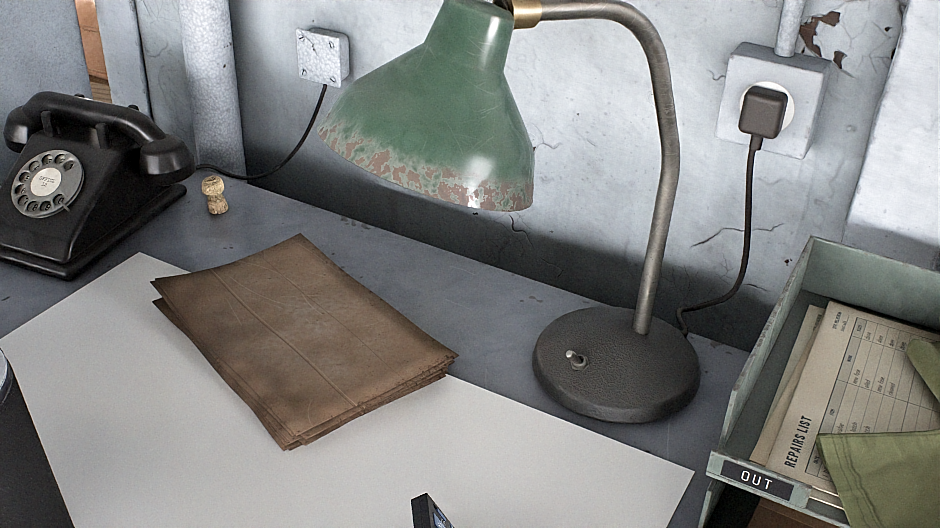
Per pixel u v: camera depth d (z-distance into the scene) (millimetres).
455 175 542
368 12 1068
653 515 709
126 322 883
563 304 933
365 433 772
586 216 1053
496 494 722
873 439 629
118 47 1294
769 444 638
